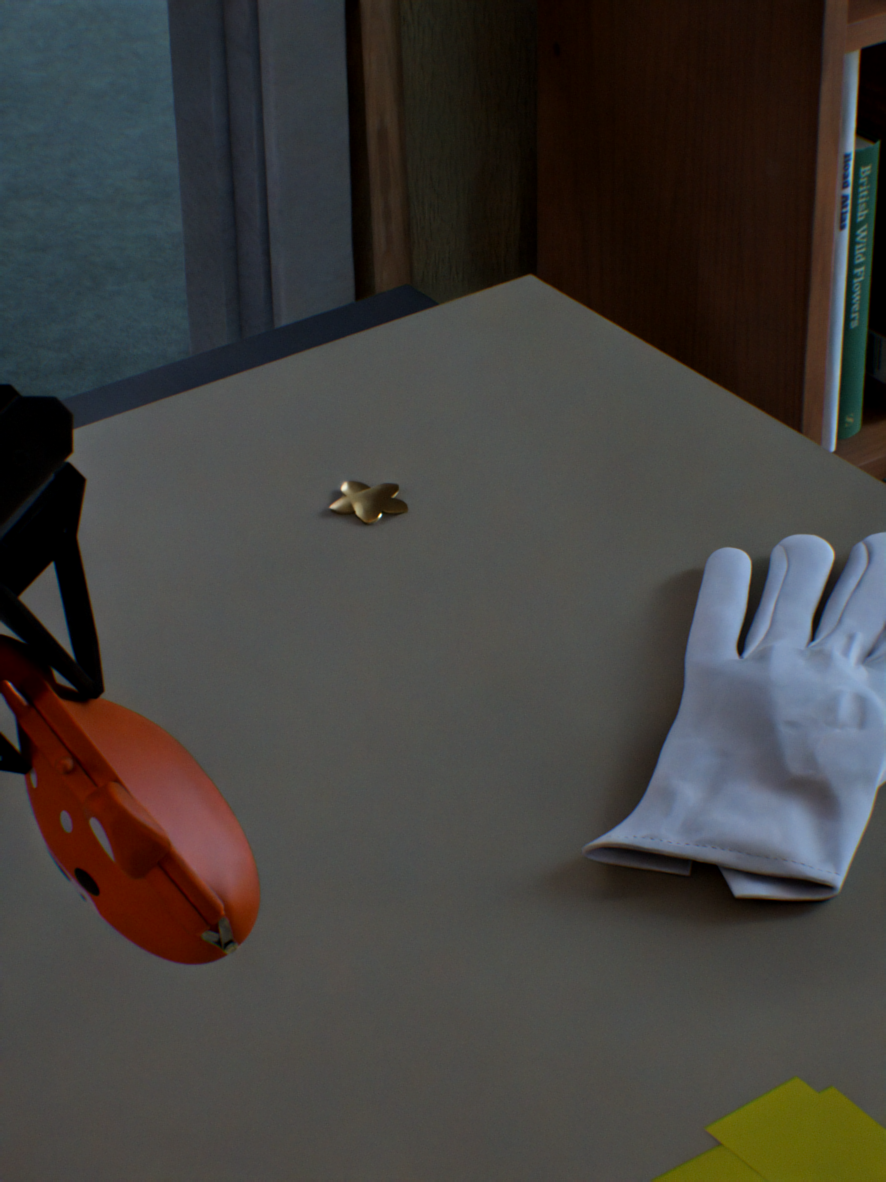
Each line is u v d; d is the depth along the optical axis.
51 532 0.820
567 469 1.271
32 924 1.016
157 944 0.810
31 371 2.926
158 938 0.807
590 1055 0.956
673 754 1.082
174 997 0.983
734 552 1.196
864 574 1.180
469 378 1.340
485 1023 0.970
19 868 1.043
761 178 1.758
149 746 0.815
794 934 1.006
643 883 1.031
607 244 1.913
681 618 1.172
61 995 0.985
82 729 0.792
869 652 1.139
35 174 3.316
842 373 1.876
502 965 0.995
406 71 1.881
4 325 3.010
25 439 0.774
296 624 1.172
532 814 1.065
